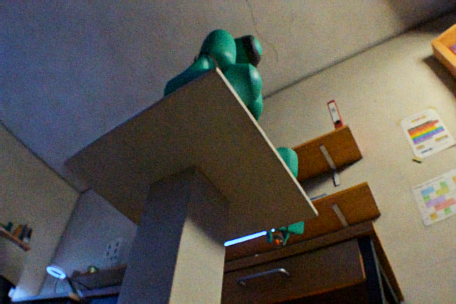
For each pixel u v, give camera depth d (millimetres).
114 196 571
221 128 444
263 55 2223
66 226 3173
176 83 766
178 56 2275
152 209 482
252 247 1469
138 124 449
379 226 1218
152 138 466
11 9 1994
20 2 1959
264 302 688
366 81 1872
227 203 540
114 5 2009
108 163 511
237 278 776
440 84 1473
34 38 2184
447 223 1028
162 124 446
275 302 685
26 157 3017
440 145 1260
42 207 2992
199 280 395
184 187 472
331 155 1512
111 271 1825
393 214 1211
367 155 1501
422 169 1252
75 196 3435
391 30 1969
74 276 2013
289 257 737
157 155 489
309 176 1623
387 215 1226
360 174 1454
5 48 2240
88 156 503
